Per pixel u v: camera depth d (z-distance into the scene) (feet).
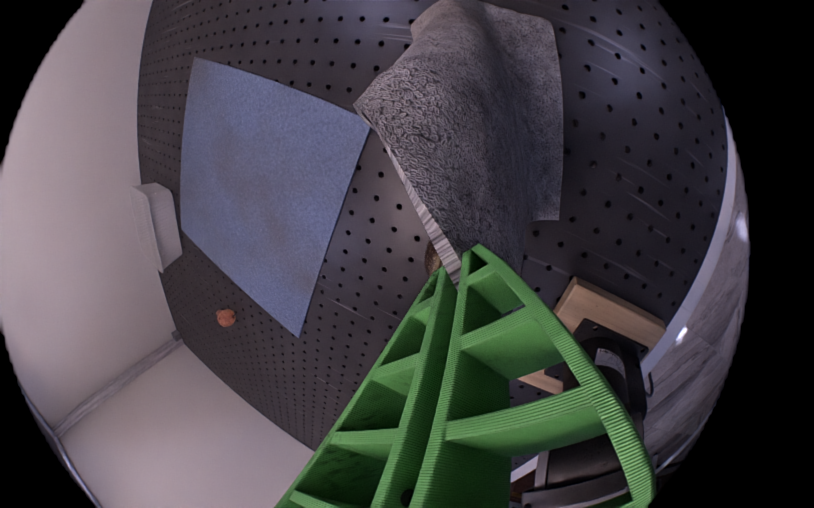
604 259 0.668
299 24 0.821
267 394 2.142
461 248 0.209
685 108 0.353
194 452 1.906
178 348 2.860
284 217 1.194
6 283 0.665
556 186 0.663
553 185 0.665
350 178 0.970
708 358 1.745
